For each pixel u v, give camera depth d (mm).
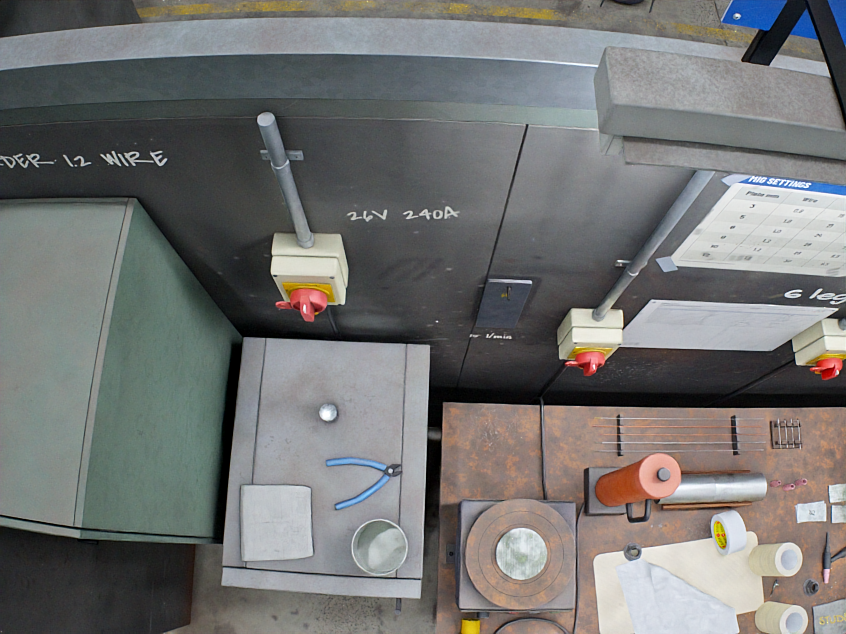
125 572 1764
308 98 695
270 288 1232
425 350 1391
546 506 1507
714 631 1548
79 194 898
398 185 866
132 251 897
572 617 1569
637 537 1636
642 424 1735
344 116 726
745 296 1178
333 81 659
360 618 2337
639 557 1598
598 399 2036
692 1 3364
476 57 619
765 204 854
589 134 737
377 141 770
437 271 1132
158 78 651
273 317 1392
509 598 1437
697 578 1595
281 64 634
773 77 466
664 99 455
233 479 1297
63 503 756
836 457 1701
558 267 1096
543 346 1521
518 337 1463
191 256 1101
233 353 1447
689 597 1570
